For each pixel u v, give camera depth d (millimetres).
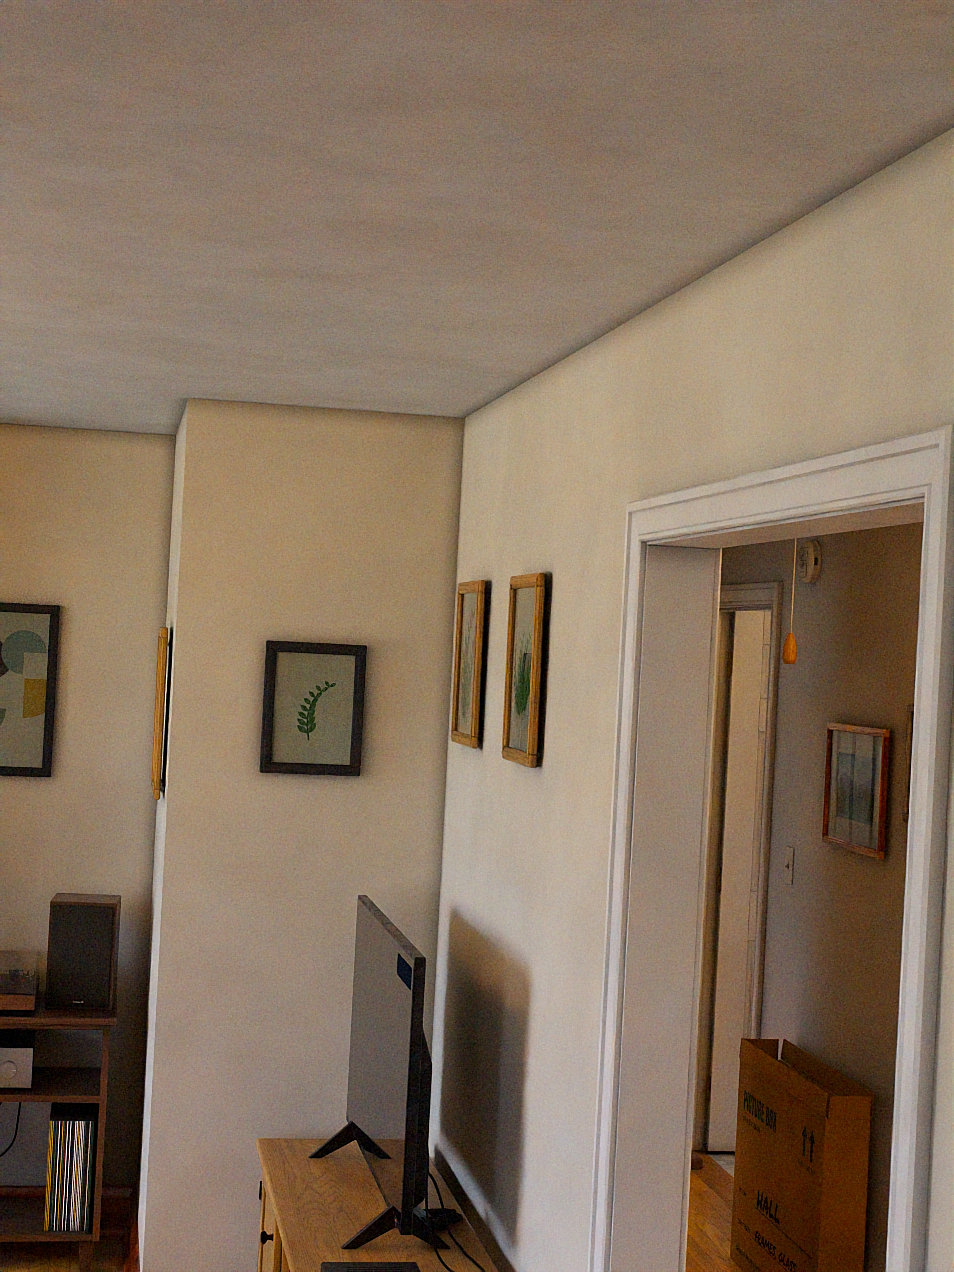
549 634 4102
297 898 5190
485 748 4730
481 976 4632
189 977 5142
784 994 6344
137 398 5201
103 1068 5693
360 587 5216
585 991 3644
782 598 6561
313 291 3454
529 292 3355
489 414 4906
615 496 3615
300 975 5192
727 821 7462
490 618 4753
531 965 4107
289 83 2161
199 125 2361
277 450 5177
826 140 2282
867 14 1833
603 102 2172
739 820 7469
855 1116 5446
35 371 4751
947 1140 2079
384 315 3670
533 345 3940
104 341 4191
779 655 6561
